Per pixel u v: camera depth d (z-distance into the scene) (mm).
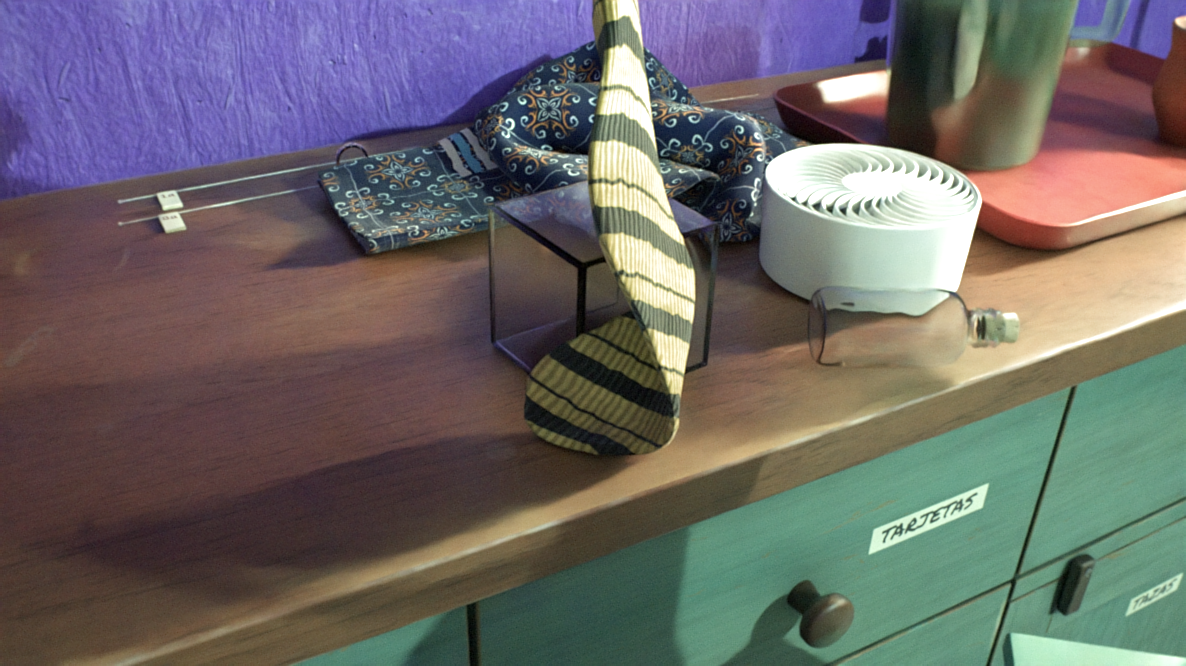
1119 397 669
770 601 585
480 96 854
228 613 397
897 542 619
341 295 602
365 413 507
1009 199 734
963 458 613
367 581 414
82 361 538
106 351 546
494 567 442
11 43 676
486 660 496
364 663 460
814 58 999
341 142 816
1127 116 890
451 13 810
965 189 623
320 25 767
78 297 592
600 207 400
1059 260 664
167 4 711
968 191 617
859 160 654
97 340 555
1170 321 616
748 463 489
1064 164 793
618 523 466
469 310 591
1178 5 1221
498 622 488
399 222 657
